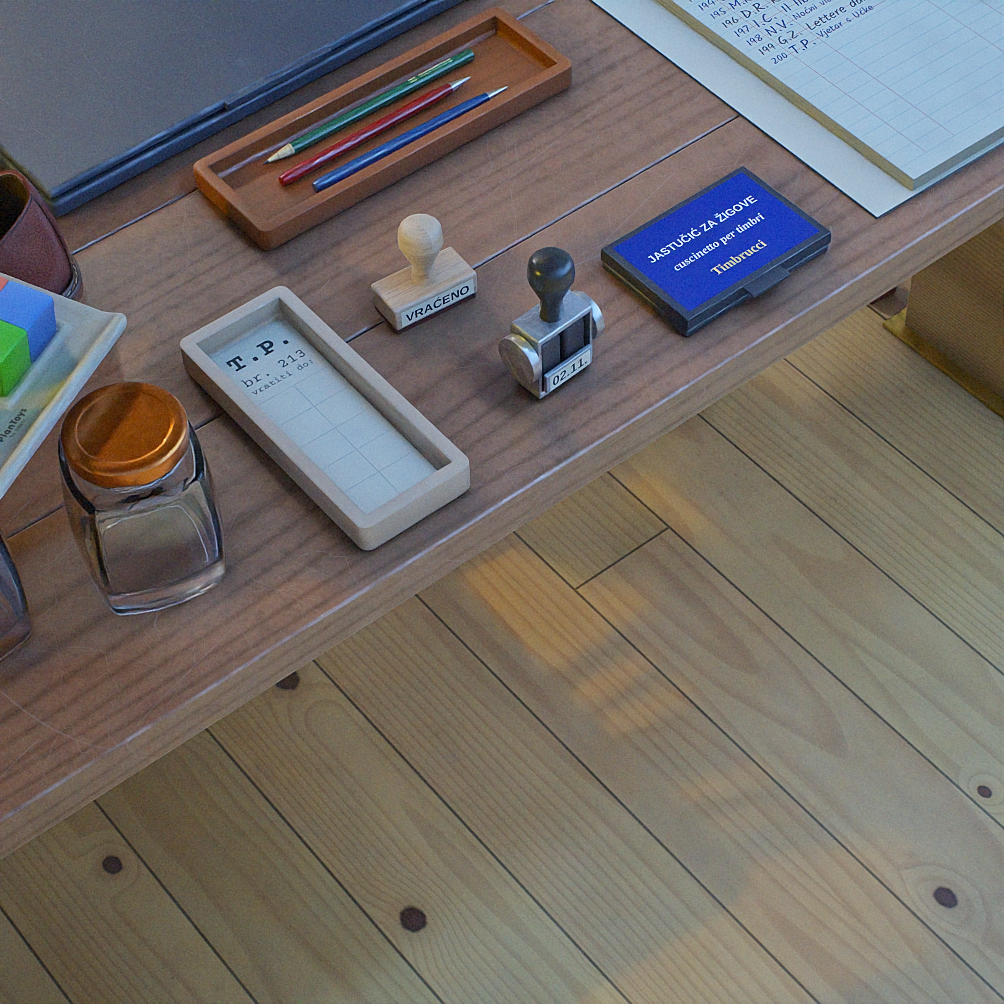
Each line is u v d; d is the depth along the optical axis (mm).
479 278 1273
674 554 2093
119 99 1347
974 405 2203
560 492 1196
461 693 1998
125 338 1250
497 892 1866
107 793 1940
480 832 1904
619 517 2124
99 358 1077
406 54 1376
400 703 1993
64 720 1084
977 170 1319
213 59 1369
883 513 2117
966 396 2211
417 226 1213
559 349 1196
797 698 1984
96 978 1825
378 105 1356
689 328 1232
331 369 1219
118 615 1124
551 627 2042
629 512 2127
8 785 1061
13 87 1357
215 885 1878
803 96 1348
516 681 2004
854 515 2117
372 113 1359
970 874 1864
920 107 1339
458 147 1343
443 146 1333
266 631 1115
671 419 1225
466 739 1966
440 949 1833
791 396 2217
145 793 1939
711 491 2141
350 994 1809
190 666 1103
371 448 1181
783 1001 1794
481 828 1907
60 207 1307
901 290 2308
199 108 1339
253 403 1185
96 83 1357
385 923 1850
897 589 2059
